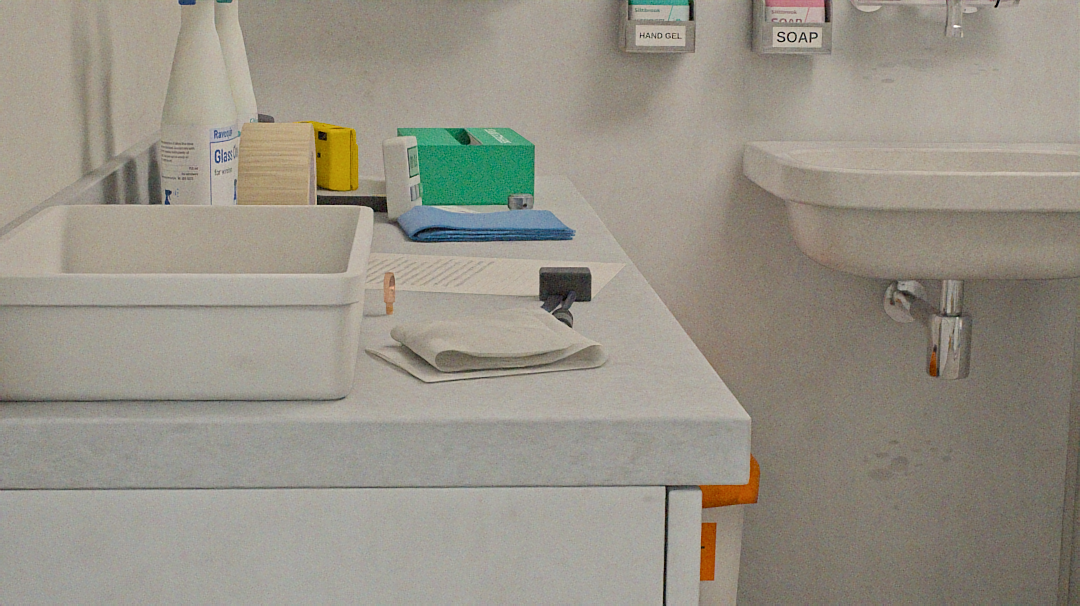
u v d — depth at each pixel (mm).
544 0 2648
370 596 971
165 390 978
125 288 961
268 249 1254
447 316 1238
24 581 957
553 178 2078
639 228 2717
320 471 957
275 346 978
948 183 2299
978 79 2712
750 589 2830
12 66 1245
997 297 2774
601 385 1036
